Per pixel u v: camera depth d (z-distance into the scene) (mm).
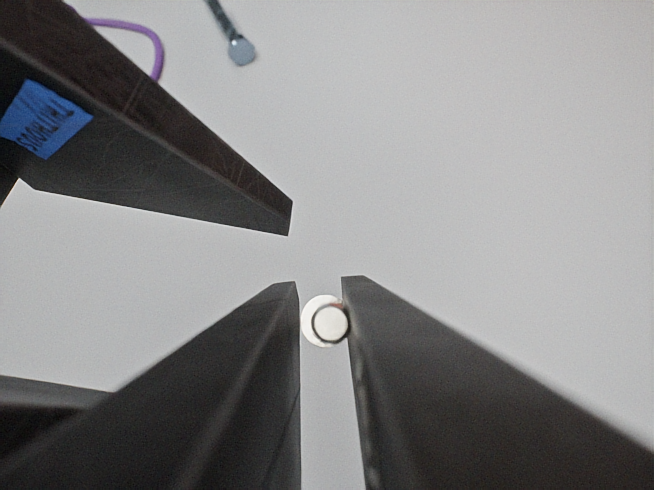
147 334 212
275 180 251
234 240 233
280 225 90
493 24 291
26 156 77
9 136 70
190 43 345
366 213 227
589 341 174
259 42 329
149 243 243
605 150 221
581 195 210
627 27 266
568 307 183
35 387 62
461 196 222
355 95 278
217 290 218
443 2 314
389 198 230
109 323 219
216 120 289
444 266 203
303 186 245
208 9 351
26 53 50
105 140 66
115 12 396
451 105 258
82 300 230
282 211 86
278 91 294
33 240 260
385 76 282
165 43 352
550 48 269
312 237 225
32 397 50
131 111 61
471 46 283
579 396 164
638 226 196
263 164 260
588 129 230
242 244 231
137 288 228
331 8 336
